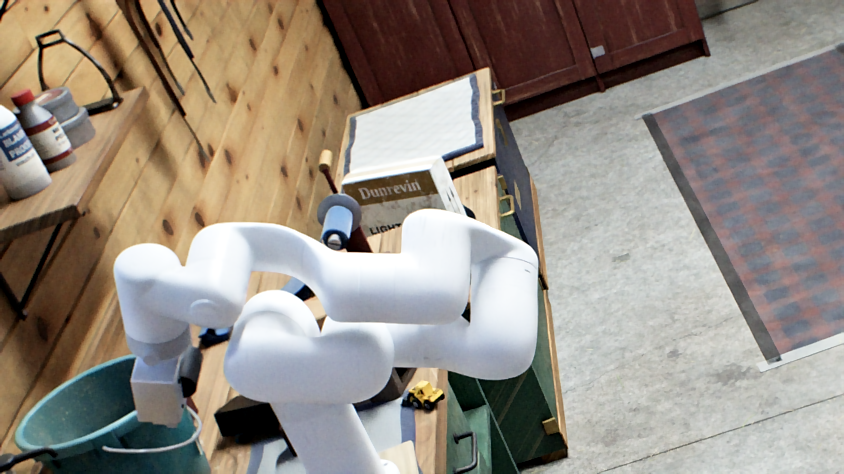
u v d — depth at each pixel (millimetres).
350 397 1799
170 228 3173
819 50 5507
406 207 3388
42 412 2155
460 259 1751
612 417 3769
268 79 4462
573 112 5786
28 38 2748
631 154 5229
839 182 4505
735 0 6213
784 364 3722
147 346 1760
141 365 1791
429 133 4482
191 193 3390
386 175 3350
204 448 2290
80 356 2519
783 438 3450
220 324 1715
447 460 2337
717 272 4261
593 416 3802
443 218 1757
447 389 2291
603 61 5781
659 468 3507
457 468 2393
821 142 4797
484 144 4276
